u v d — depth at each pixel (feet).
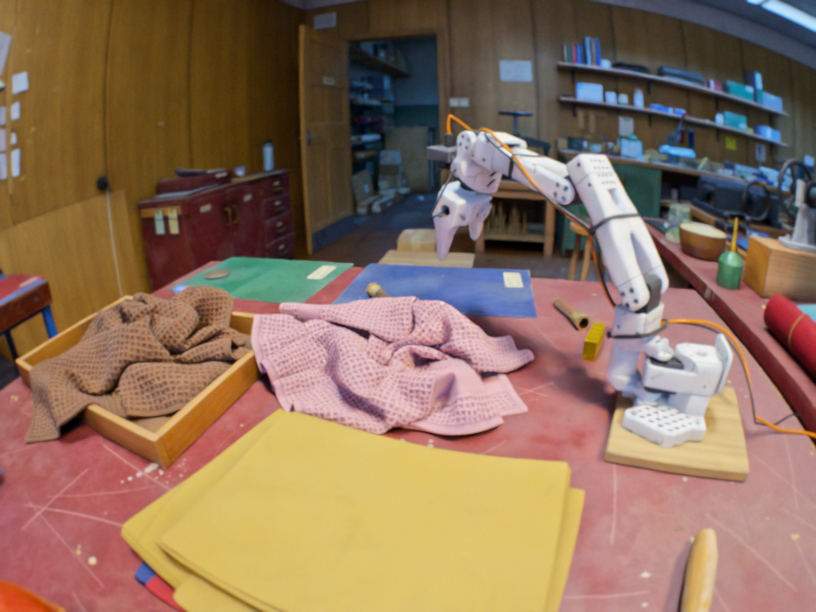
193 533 0.735
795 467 0.785
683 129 10.862
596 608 0.619
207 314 1.848
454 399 1.262
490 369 1.468
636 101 10.799
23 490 0.788
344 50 12.576
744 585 0.513
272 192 10.074
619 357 1.201
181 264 7.544
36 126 4.470
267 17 10.675
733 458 0.888
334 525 0.813
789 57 8.201
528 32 11.329
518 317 2.032
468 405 1.232
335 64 12.236
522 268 10.814
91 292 6.255
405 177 23.011
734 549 0.628
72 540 0.695
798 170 9.383
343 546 0.758
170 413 1.266
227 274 2.728
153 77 7.051
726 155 10.745
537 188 1.248
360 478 0.954
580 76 11.438
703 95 10.297
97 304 6.404
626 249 1.077
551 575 0.669
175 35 7.291
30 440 1.005
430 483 0.935
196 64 8.297
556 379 1.509
